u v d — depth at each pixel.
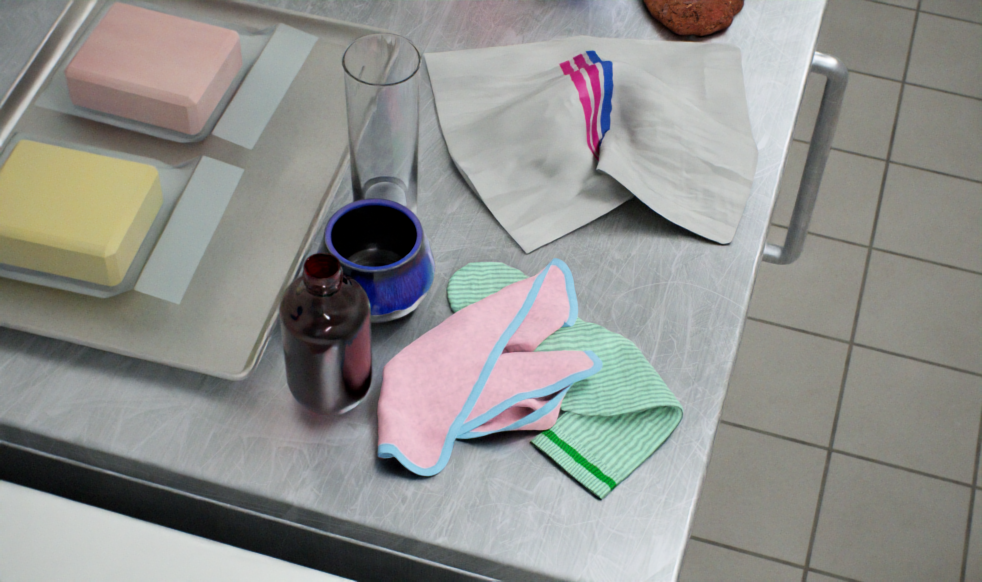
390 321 1.227
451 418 1.159
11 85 1.351
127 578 1.076
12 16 1.438
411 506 1.121
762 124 1.383
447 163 1.339
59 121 1.351
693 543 2.138
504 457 1.151
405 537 1.110
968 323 2.402
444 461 1.145
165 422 1.159
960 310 2.418
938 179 2.596
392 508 1.119
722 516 2.167
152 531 1.101
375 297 1.185
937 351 2.366
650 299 1.251
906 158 2.625
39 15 1.440
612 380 1.188
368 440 1.156
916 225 2.529
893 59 2.781
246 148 1.338
